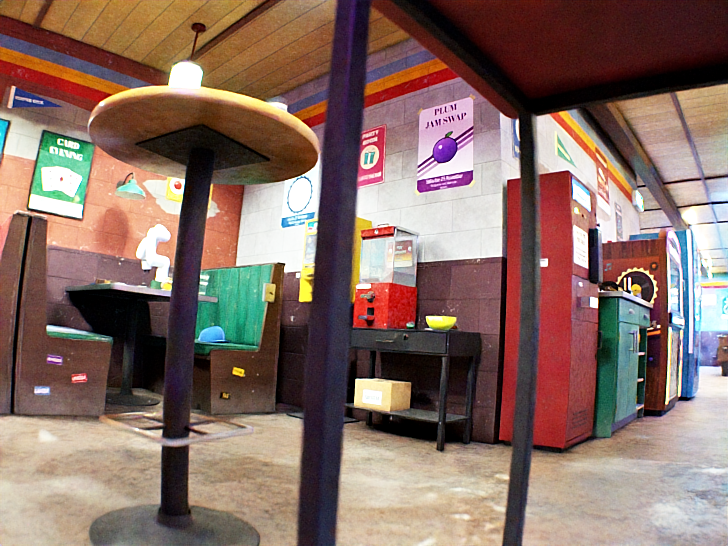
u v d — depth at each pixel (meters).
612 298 2.814
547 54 0.726
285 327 3.908
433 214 3.091
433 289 3.007
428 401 2.902
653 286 3.622
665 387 3.422
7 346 2.107
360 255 3.279
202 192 1.221
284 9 3.170
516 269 2.660
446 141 3.101
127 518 1.116
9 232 2.150
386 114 3.503
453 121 3.084
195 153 1.226
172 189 4.087
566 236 2.484
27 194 3.164
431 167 3.154
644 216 7.557
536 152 0.876
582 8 0.596
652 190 5.821
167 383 1.143
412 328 2.732
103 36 3.411
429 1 0.630
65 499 1.194
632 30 0.622
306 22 3.324
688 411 3.600
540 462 2.139
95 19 3.169
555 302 2.475
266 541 1.157
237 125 1.097
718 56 0.631
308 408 0.451
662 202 6.255
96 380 2.454
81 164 3.475
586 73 0.764
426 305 3.025
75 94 3.440
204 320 3.961
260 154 1.279
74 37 3.382
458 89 3.092
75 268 3.432
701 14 0.546
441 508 1.507
